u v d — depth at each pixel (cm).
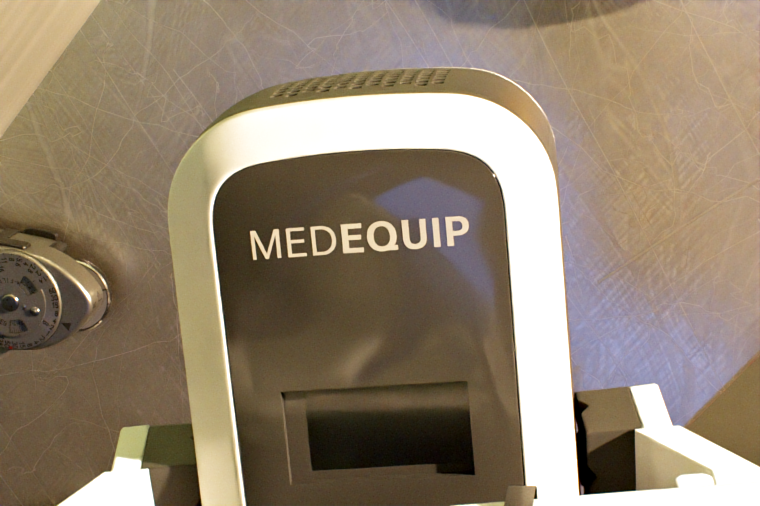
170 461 28.4
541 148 26.6
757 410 143.9
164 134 57.5
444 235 26.6
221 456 27.9
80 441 61.5
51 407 61.3
